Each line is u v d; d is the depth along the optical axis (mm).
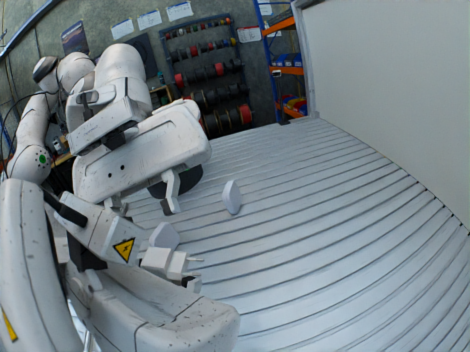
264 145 849
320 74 827
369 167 548
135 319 61
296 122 1004
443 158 295
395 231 332
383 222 366
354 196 469
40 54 1325
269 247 417
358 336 191
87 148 161
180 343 56
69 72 299
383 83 459
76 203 97
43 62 286
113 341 56
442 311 120
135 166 195
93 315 65
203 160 218
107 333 59
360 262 312
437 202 325
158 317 81
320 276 321
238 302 320
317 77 865
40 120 340
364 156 614
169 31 1781
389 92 448
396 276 248
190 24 1763
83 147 155
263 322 274
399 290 228
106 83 200
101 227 78
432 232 273
